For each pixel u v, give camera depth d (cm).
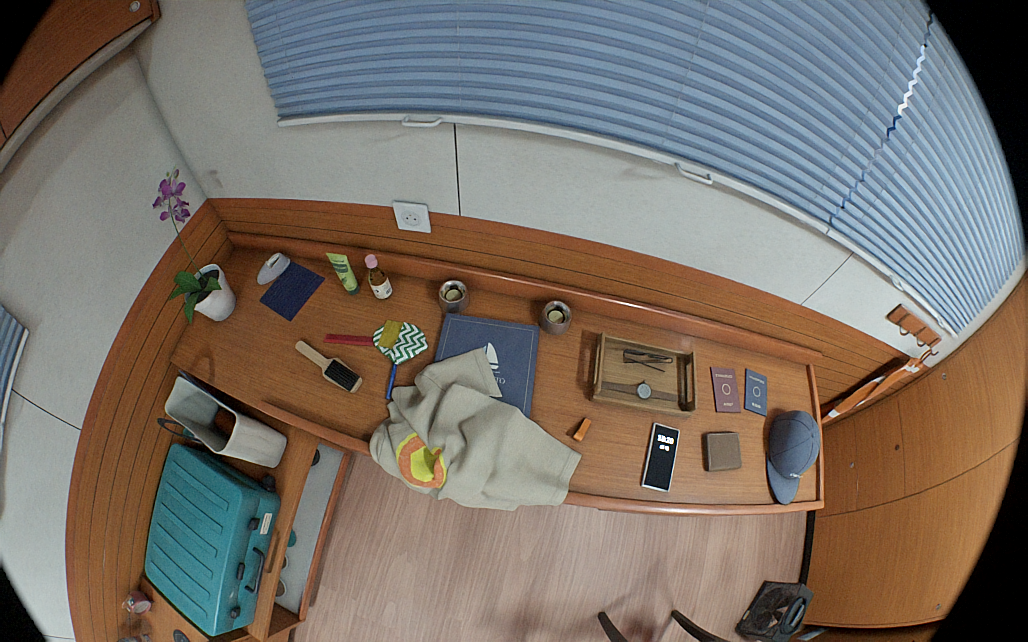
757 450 64.4
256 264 92.1
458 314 83.4
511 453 63.1
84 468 35.9
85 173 30.6
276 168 64.5
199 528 59.2
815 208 38.0
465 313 83.5
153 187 55.3
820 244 44.5
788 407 69.6
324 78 42.3
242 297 85.6
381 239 81.2
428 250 81.2
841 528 77.1
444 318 82.7
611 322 82.9
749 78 27.4
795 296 58.5
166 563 49.9
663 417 70.2
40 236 21.2
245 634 56.5
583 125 42.9
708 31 24.4
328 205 73.3
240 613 56.0
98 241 41.2
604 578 108.8
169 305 71.8
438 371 73.3
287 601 89.2
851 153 25.8
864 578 44.7
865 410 88.7
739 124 34.0
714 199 48.1
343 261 75.2
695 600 97.8
